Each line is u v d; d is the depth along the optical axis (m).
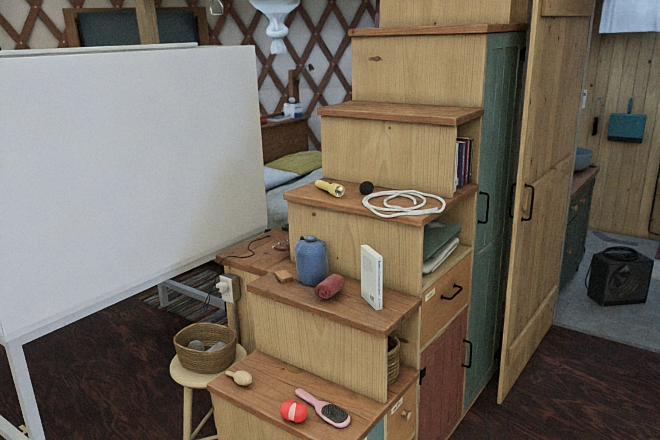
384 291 1.828
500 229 2.395
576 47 2.495
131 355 3.020
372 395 1.728
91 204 1.954
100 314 3.477
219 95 2.346
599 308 3.362
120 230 2.069
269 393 1.776
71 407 2.613
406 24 2.253
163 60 2.090
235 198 2.535
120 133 1.997
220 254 2.350
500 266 2.482
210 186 2.396
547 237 2.699
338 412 1.644
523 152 2.117
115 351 3.064
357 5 4.768
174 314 3.447
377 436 1.707
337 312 1.701
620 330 3.117
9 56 2.523
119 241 2.074
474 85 1.929
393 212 1.737
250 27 4.757
